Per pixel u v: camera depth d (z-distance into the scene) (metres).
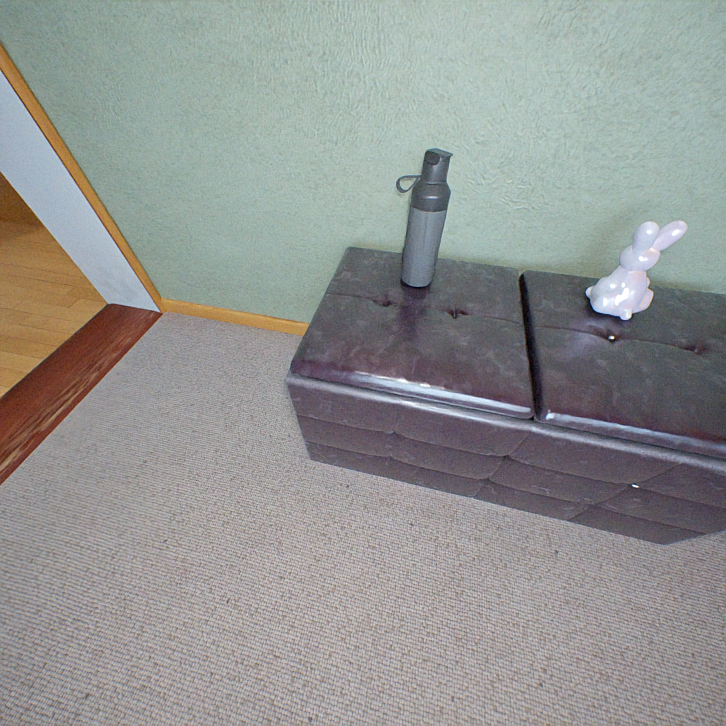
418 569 0.760
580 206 0.709
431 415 0.583
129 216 1.019
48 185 0.962
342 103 0.668
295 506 0.847
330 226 0.882
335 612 0.709
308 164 0.773
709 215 0.671
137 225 1.039
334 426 0.710
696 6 0.485
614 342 0.624
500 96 0.604
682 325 0.644
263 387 1.088
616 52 0.533
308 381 0.609
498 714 0.616
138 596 0.727
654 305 0.682
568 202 0.708
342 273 0.757
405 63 0.599
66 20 0.674
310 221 0.885
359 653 0.668
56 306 1.342
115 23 0.658
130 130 0.813
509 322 0.656
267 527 0.815
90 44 0.696
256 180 0.832
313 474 0.901
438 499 0.860
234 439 0.967
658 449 0.526
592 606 0.720
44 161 0.903
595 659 0.666
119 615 0.706
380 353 0.596
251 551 0.782
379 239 0.877
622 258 0.611
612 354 0.596
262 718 0.611
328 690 0.634
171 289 1.238
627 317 0.634
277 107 0.699
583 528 0.819
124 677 0.646
